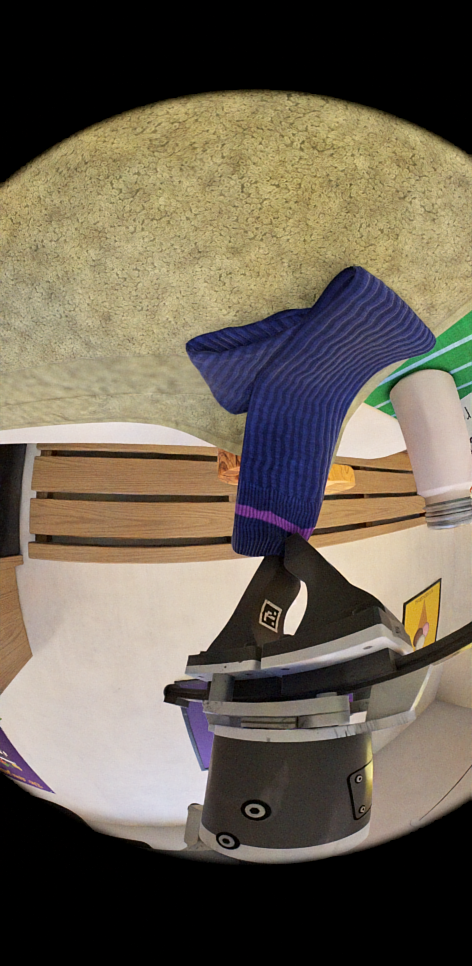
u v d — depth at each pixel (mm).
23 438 187
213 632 653
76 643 468
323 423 143
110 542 597
